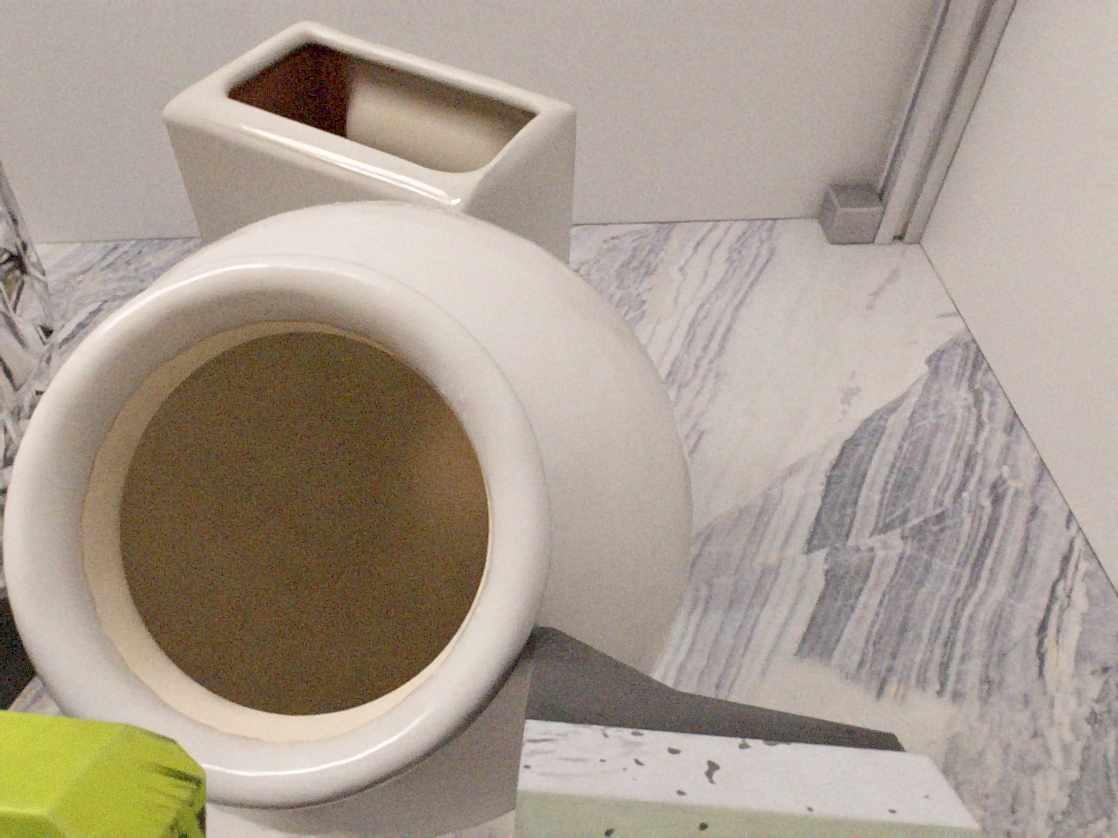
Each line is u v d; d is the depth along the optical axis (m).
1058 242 0.433
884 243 0.568
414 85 0.286
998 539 0.422
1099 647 0.386
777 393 0.480
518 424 0.123
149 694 0.127
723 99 0.515
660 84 0.505
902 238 0.569
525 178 0.252
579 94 0.505
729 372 0.490
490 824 0.331
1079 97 0.412
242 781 0.120
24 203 0.525
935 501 0.436
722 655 0.379
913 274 0.550
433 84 0.279
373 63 0.283
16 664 0.129
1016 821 0.336
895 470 0.448
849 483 0.442
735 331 0.512
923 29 0.493
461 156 0.285
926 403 0.479
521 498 0.122
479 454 0.127
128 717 0.122
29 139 0.495
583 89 0.503
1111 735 0.360
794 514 0.428
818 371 0.492
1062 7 0.420
